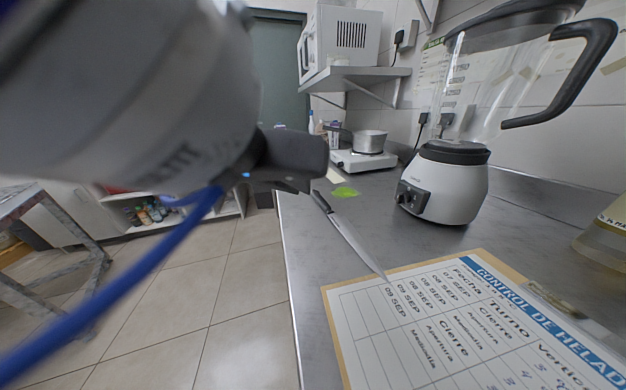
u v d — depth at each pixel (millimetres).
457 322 197
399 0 678
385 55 799
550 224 351
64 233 1315
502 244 307
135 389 693
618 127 293
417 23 611
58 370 754
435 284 239
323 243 326
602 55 181
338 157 715
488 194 475
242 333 854
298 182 159
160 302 1012
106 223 1371
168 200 99
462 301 217
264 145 115
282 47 1669
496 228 346
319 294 237
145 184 59
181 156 55
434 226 359
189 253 1361
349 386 155
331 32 695
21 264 1324
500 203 430
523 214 385
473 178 305
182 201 89
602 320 196
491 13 215
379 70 633
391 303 218
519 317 199
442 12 533
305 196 506
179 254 1355
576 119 331
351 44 737
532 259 275
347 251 306
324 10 656
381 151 703
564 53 331
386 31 770
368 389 153
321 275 264
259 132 111
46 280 1088
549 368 160
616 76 288
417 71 650
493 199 449
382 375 160
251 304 981
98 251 1225
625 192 238
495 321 196
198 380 709
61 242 1339
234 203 1860
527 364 163
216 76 52
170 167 55
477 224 360
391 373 161
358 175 646
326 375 165
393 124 820
